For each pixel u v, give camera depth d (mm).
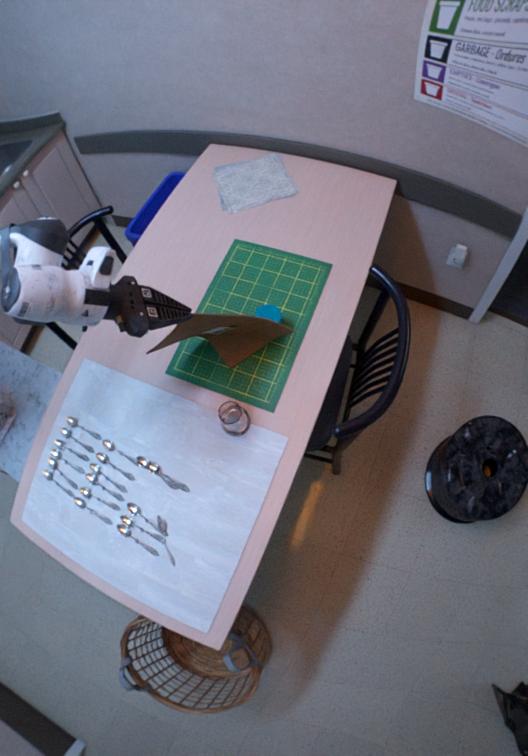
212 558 900
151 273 1199
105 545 921
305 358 1063
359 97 1013
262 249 1193
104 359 1108
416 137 1080
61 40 973
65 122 1410
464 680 1215
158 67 1050
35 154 1346
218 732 1214
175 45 933
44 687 1306
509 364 1765
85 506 952
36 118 1358
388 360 1042
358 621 1428
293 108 1154
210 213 1267
